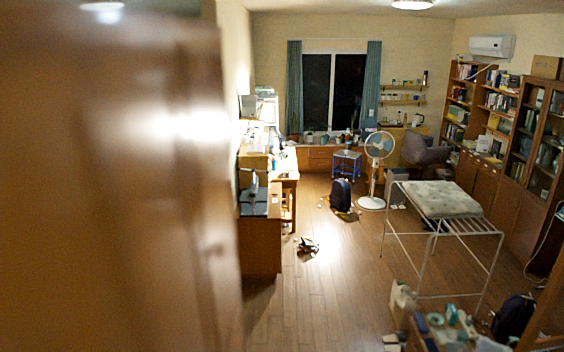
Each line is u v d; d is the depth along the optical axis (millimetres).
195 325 899
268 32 5270
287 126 5809
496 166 3726
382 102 5729
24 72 278
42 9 277
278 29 5252
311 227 4115
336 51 5461
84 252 390
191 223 862
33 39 281
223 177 1306
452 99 4886
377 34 5282
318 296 3006
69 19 321
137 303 520
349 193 4422
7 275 263
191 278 873
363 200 4712
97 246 421
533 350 1826
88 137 394
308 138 5645
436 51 5381
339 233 3984
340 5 3816
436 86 5618
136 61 526
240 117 3475
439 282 3140
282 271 3339
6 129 259
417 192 2767
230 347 1421
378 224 4171
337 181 4431
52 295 324
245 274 3225
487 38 4028
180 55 773
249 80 4581
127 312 498
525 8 2973
